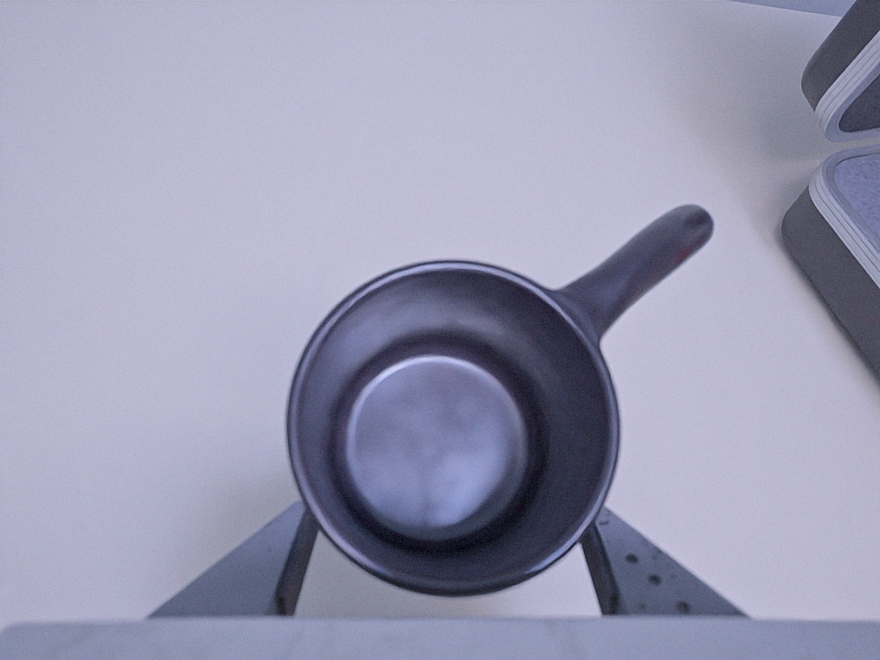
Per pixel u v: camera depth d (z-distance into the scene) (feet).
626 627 0.279
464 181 1.278
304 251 1.147
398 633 0.276
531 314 0.470
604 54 1.552
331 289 1.106
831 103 1.045
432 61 1.481
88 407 0.953
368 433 0.630
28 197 1.160
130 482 0.898
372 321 0.488
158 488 0.896
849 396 1.076
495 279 0.448
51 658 0.266
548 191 1.282
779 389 1.072
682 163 1.361
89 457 0.912
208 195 1.200
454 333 0.603
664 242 0.471
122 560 0.842
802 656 0.266
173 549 0.855
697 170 1.353
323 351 0.431
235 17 1.506
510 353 0.582
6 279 1.062
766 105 1.493
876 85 1.011
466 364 0.658
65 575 0.828
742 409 1.045
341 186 1.242
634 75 1.516
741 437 1.017
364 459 0.622
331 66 1.439
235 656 0.266
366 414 0.635
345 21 1.536
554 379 0.515
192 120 1.305
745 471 0.986
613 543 0.433
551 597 0.861
